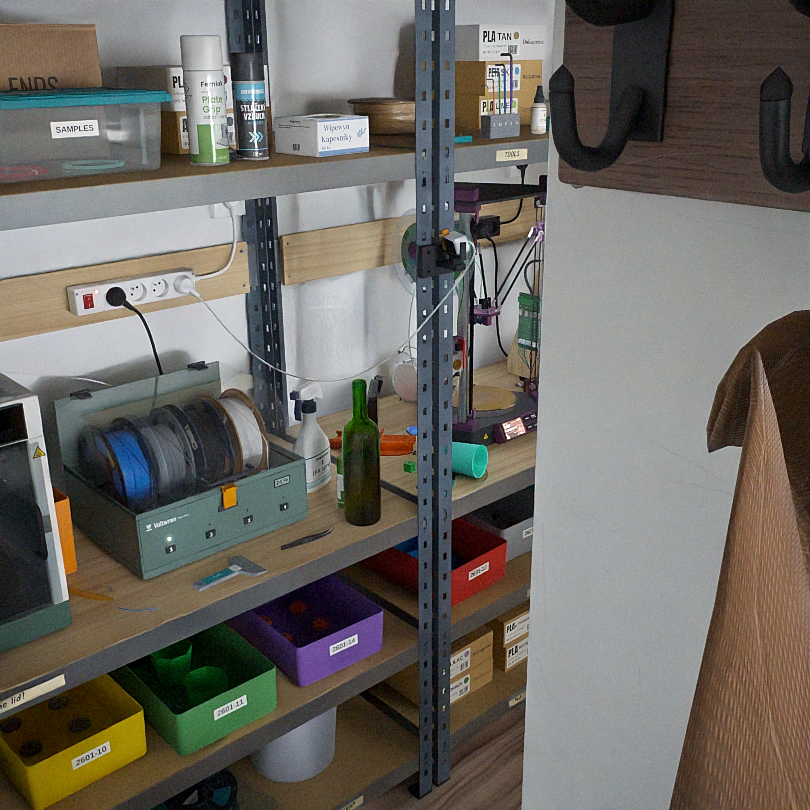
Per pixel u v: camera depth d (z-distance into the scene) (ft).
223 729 5.905
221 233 7.204
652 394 1.241
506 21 8.604
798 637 0.638
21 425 4.724
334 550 6.062
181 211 6.936
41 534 4.826
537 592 1.496
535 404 7.902
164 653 6.523
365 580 7.661
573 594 1.438
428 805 7.285
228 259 7.182
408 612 7.223
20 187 4.379
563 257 1.295
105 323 6.764
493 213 8.979
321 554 6.012
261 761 6.925
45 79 5.278
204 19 6.677
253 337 7.571
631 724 1.413
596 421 1.322
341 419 8.184
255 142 5.295
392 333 8.650
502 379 9.121
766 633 0.626
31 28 5.160
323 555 6.007
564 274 1.301
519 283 9.647
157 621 5.327
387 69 7.851
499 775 7.577
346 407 8.506
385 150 5.772
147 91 4.766
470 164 5.979
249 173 4.937
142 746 5.747
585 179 1.163
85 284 6.448
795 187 0.870
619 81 1.085
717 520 1.213
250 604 5.695
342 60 7.533
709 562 1.238
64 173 4.856
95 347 6.760
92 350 6.751
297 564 5.898
